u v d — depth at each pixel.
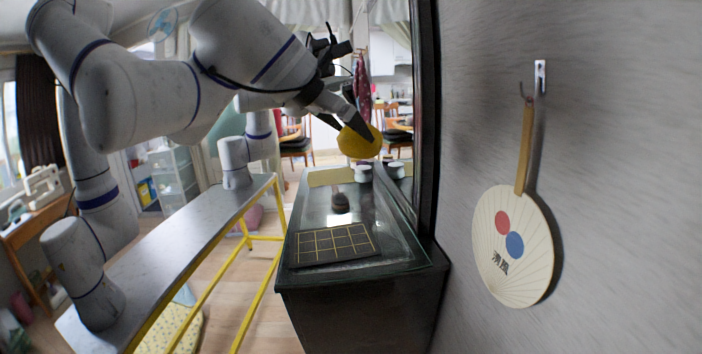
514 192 0.288
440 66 0.513
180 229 0.805
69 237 0.244
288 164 3.930
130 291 0.428
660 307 0.067
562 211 0.225
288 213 2.274
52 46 0.096
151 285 0.480
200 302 0.973
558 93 0.215
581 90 0.180
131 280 0.472
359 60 1.383
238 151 1.211
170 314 0.945
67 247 0.231
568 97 0.201
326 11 1.764
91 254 0.306
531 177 0.281
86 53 0.122
